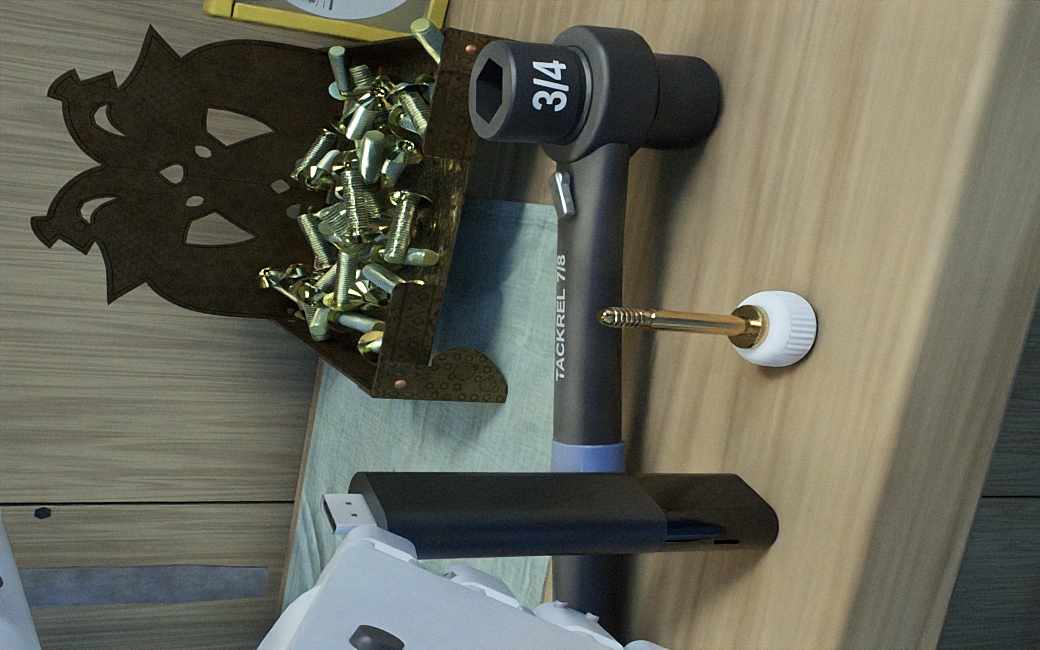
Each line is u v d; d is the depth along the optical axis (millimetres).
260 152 507
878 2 262
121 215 491
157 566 573
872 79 262
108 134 479
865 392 254
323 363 626
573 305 312
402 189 439
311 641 87
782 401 279
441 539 237
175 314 602
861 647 260
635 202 349
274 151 509
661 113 305
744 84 305
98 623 626
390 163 426
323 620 93
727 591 291
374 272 409
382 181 432
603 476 273
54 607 614
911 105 250
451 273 472
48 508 600
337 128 480
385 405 528
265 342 626
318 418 620
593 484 268
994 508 905
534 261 405
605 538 254
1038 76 239
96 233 489
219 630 657
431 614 111
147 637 640
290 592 636
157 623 640
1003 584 932
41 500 597
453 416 456
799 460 271
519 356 408
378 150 410
